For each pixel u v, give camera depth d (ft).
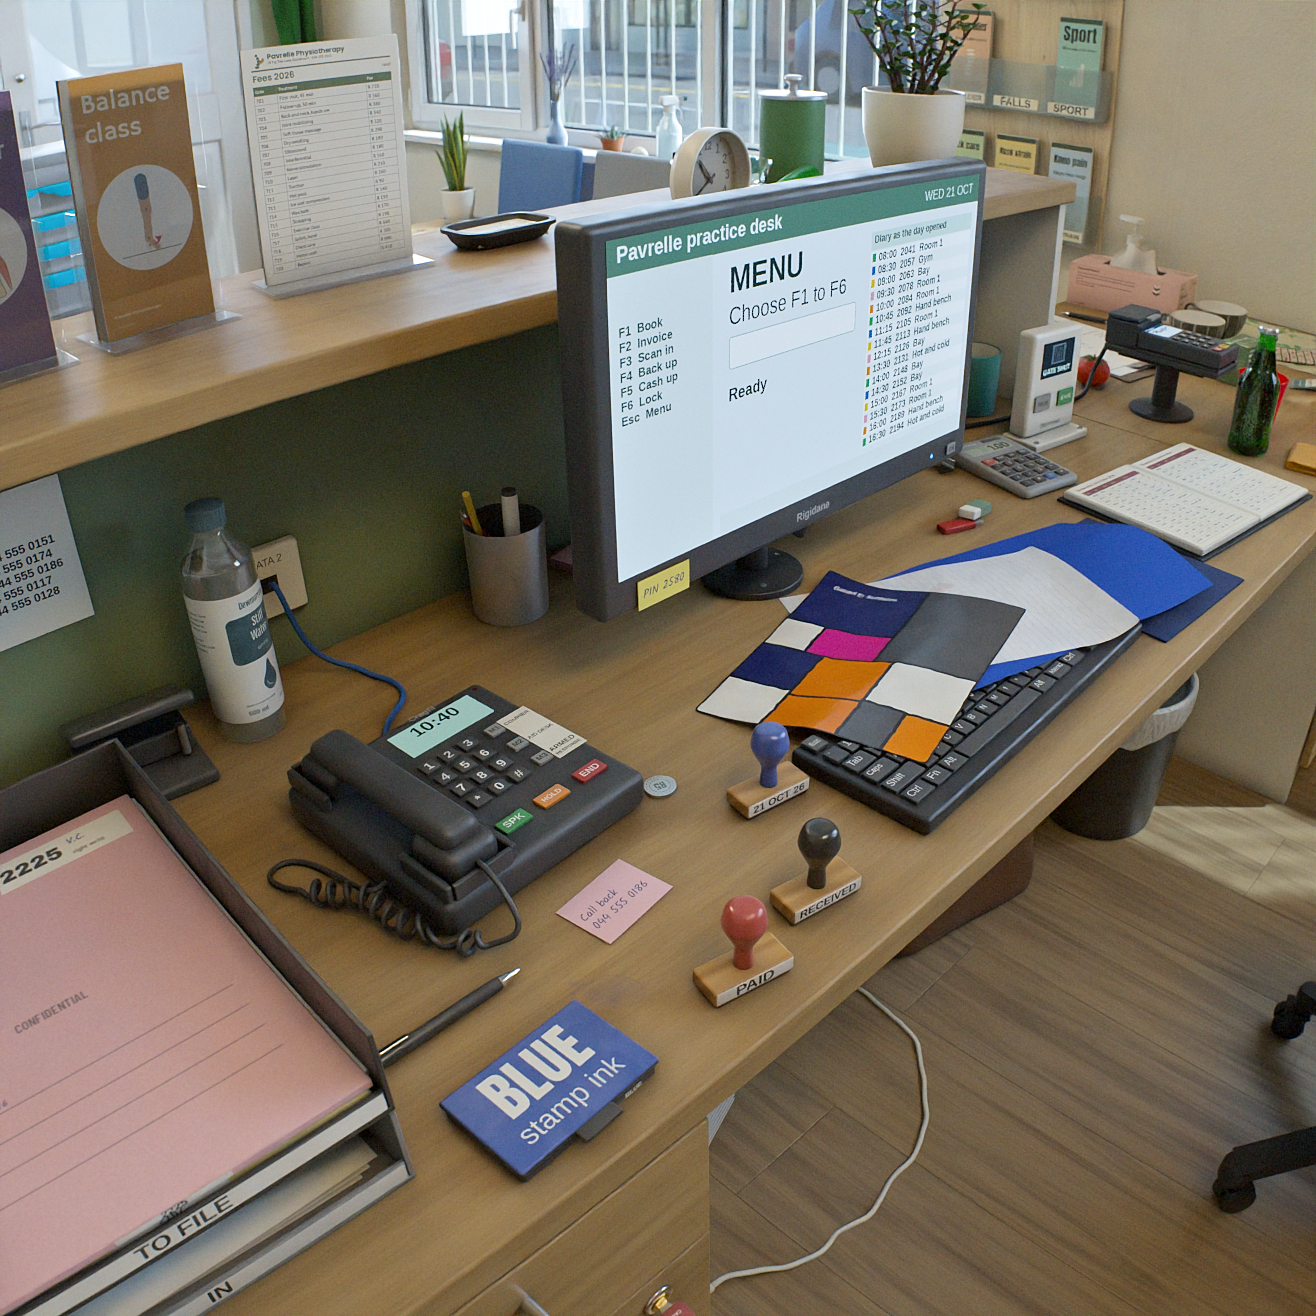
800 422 3.481
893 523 4.379
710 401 3.157
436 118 13.086
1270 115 6.621
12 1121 1.650
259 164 3.014
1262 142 6.728
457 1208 1.897
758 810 2.872
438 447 3.643
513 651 3.569
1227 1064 4.883
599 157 10.663
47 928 2.056
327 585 3.507
